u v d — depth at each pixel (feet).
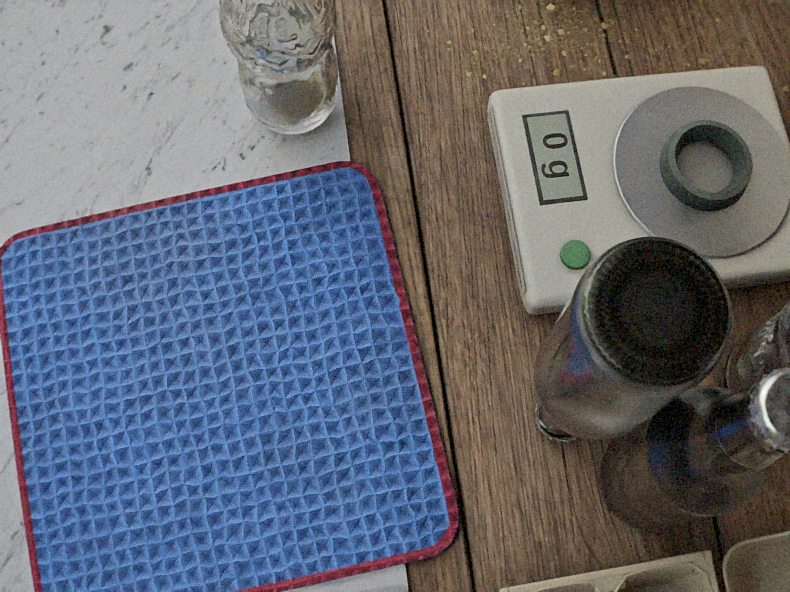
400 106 1.894
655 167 1.726
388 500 1.615
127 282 1.718
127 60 1.859
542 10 1.918
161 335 1.691
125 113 1.825
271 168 1.795
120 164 1.794
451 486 1.630
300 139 1.813
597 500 1.639
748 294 1.752
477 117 1.845
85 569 1.571
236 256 1.735
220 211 1.760
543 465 1.655
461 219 1.783
